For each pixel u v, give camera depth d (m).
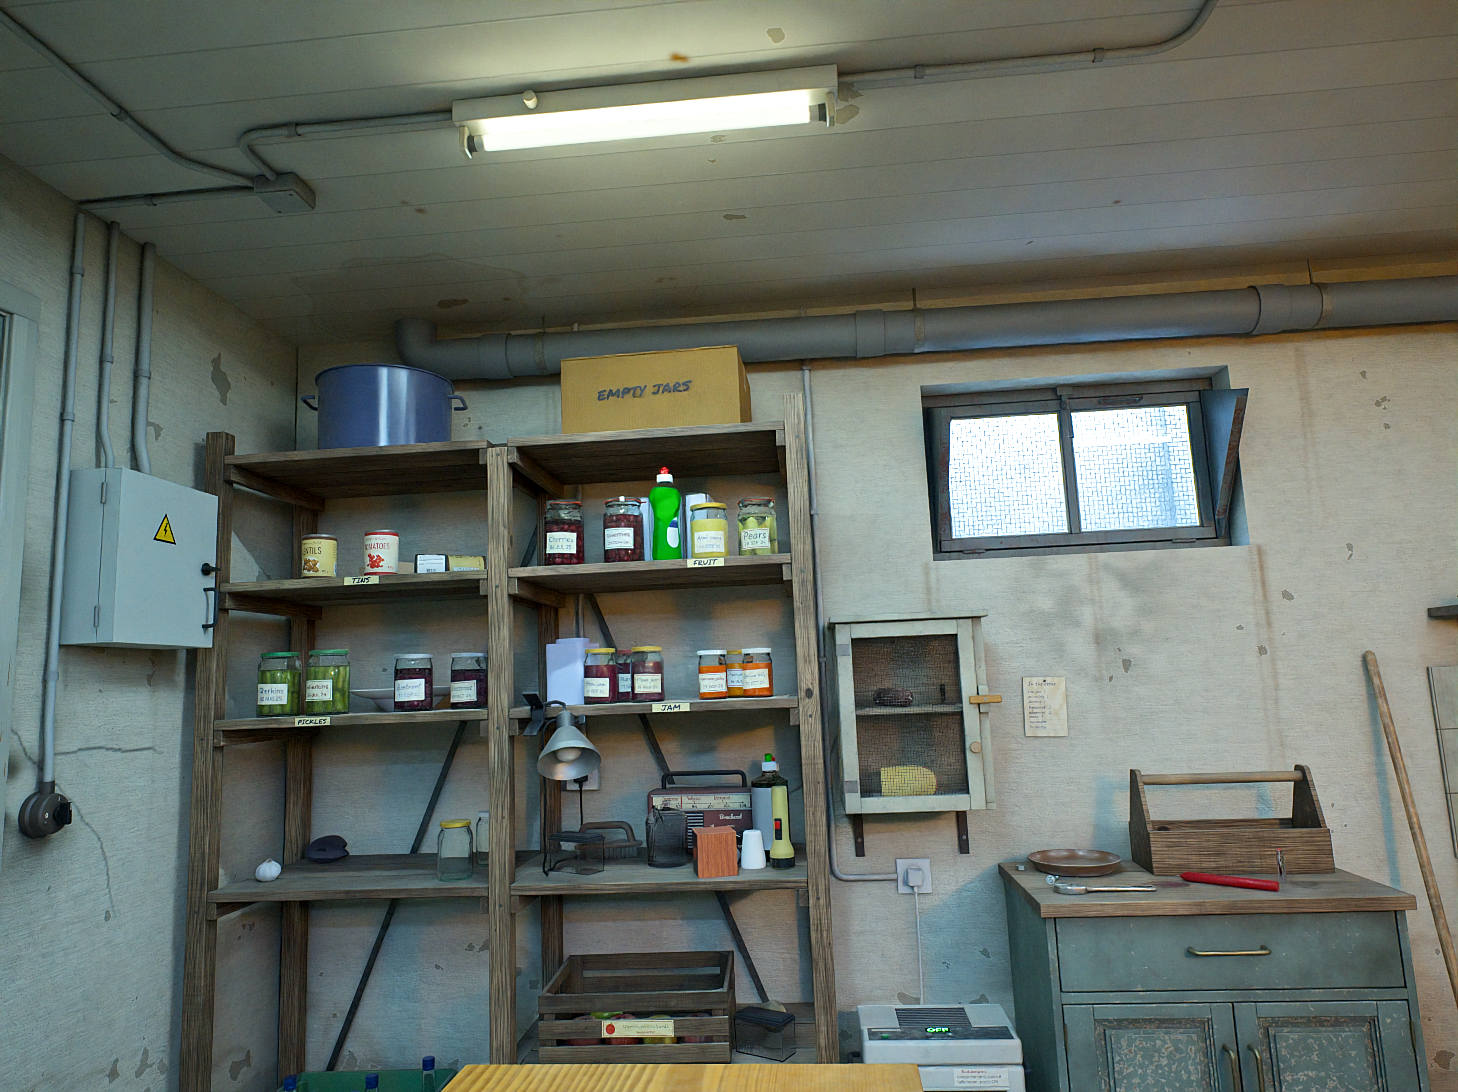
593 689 2.061
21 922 1.656
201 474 2.222
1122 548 2.495
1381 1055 1.802
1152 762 2.321
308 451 2.151
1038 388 2.576
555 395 2.593
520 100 1.586
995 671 2.383
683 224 2.067
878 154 1.822
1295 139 1.829
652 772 2.424
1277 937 1.844
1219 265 2.394
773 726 2.414
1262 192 2.031
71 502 1.804
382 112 1.627
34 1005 1.674
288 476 2.304
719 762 2.413
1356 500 2.365
